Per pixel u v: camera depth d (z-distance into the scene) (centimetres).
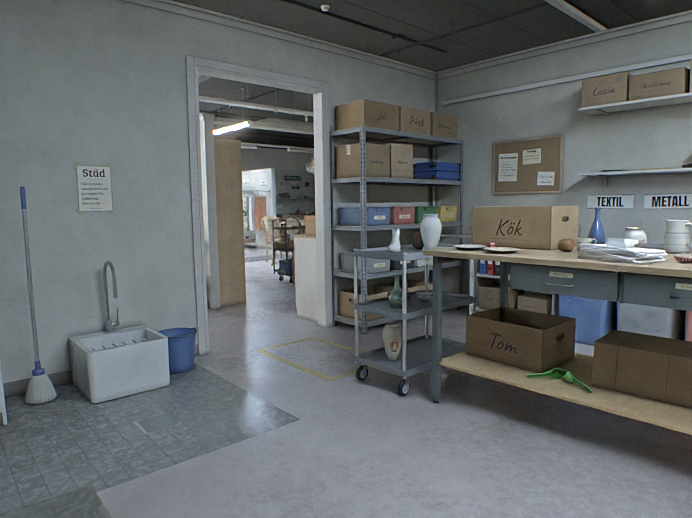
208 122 536.4
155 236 353.2
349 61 464.3
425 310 297.8
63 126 307.3
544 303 439.5
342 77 460.0
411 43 699.3
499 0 549.0
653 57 388.3
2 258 290.3
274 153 1594.5
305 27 630.7
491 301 478.0
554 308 425.1
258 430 251.7
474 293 333.9
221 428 254.2
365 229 432.1
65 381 319.0
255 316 518.2
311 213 1712.5
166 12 345.2
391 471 210.7
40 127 298.6
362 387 310.8
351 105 436.8
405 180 463.0
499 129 499.1
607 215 427.3
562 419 258.2
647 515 174.5
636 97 376.4
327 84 447.1
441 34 662.2
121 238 337.2
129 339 332.1
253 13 580.5
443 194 559.0
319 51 439.6
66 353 318.5
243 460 221.4
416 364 308.0
